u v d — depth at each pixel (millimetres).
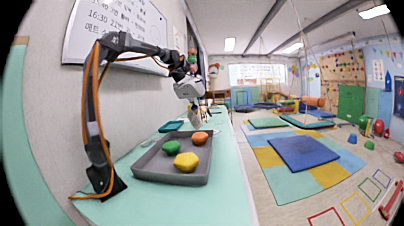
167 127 831
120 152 433
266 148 1834
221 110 1339
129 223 150
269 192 972
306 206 655
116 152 408
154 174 280
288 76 5163
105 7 232
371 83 1034
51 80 120
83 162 237
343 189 570
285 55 4830
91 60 159
